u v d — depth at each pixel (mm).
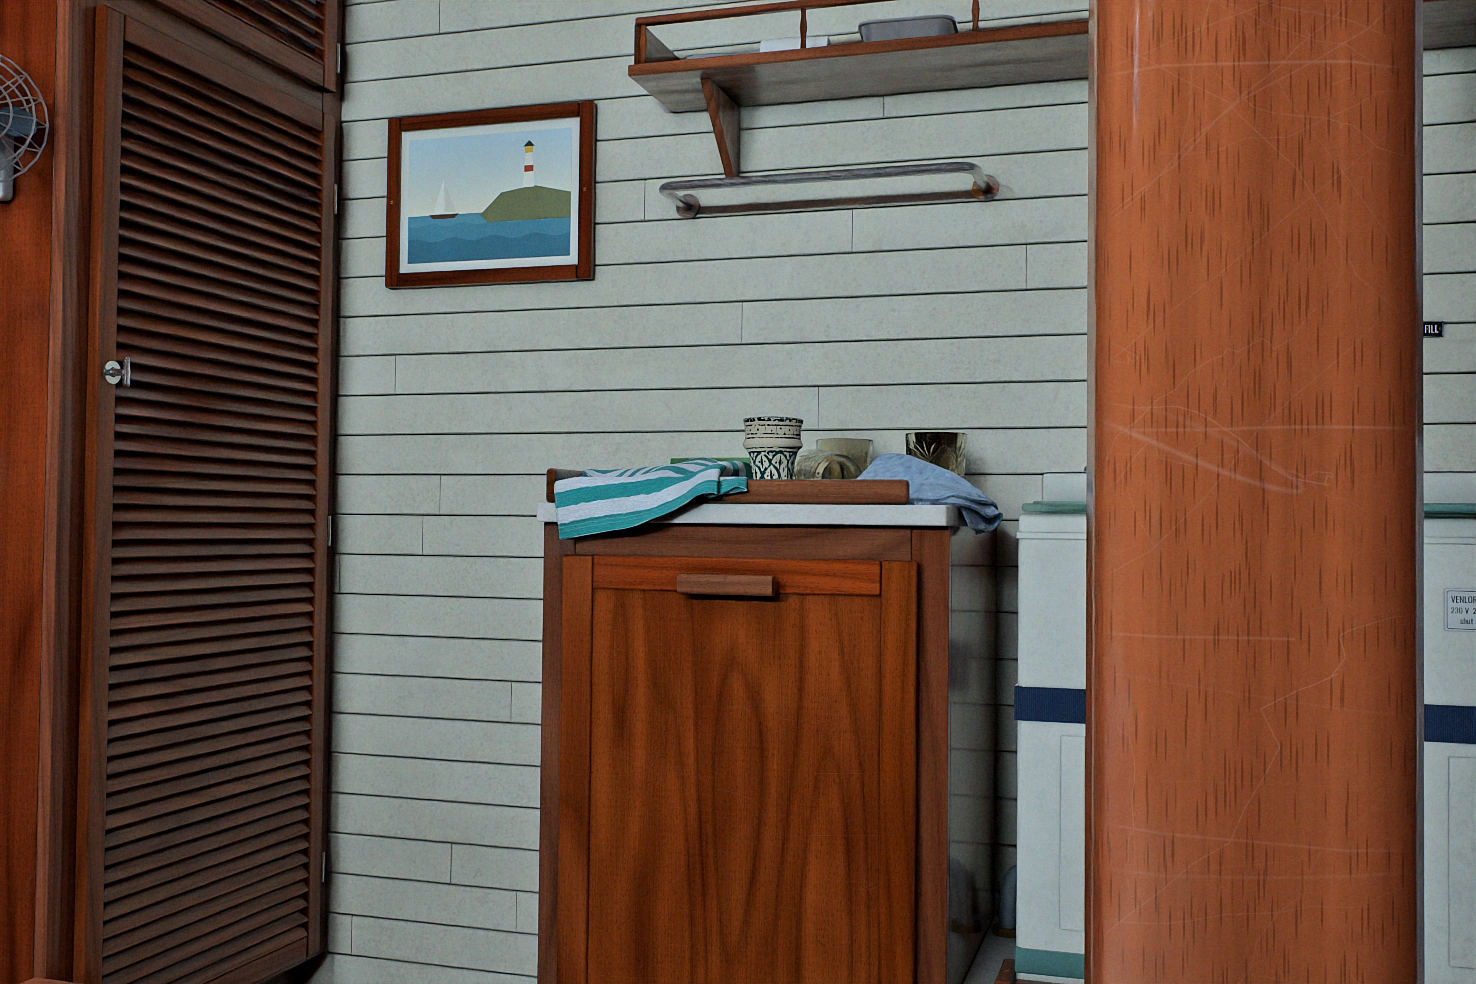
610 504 1756
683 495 1719
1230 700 213
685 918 1730
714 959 1718
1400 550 210
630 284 2293
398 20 2439
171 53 2021
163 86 2012
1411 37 214
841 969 1669
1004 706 2093
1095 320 229
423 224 2401
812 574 1689
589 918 1769
